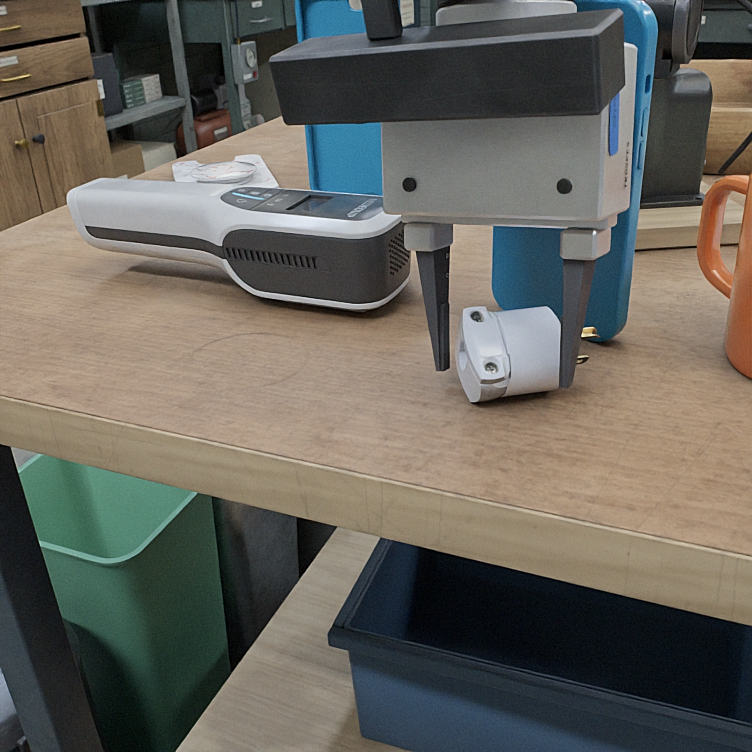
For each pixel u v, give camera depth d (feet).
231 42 10.181
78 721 2.245
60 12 7.740
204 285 1.723
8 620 1.985
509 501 1.034
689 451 1.113
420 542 1.110
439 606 3.540
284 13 11.199
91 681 3.439
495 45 0.853
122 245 1.708
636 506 1.014
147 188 1.686
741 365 1.278
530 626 3.416
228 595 3.945
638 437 1.149
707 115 1.826
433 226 1.201
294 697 3.166
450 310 1.557
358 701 2.889
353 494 1.119
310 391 1.304
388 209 1.186
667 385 1.273
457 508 1.058
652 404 1.225
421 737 2.865
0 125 7.313
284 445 1.169
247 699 3.167
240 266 1.569
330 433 1.192
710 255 1.430
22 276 1.818
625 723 2.485
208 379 1.354
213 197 1.595
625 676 3.166
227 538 3.750
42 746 2.227
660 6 1.678
